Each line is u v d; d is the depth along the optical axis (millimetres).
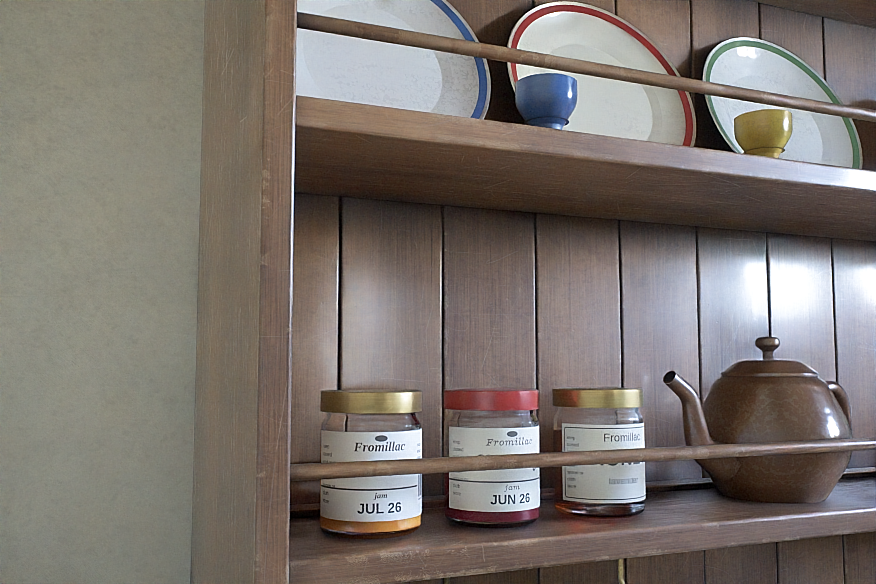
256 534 494
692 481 863
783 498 723
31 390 673
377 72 748
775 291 954
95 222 702
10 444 664
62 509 675
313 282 740
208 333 658
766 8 982
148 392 708
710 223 895
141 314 710
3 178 677
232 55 611
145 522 699
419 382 772
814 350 971
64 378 683
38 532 667
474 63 783
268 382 502
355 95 728
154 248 719
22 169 683
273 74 518
